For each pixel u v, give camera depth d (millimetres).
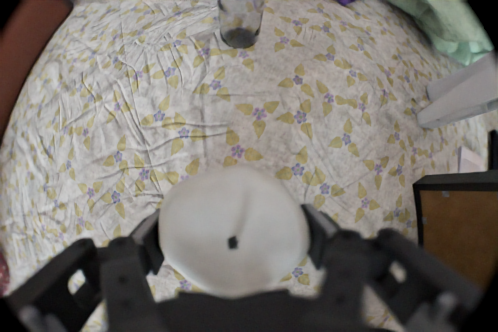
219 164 157
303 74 168
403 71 175
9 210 138
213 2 174
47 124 154
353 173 160
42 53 163
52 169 150
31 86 157
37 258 137
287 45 171
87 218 150
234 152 158
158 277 146
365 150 162
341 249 56
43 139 152
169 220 79
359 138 163
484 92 69
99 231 148
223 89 164
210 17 172
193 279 80
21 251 134
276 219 86
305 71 168
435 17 126
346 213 156
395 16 189
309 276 150
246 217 88
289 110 163
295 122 162
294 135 161
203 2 174
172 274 146
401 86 172
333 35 175
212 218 85
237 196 88
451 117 119
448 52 177
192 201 81
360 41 176
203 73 165
